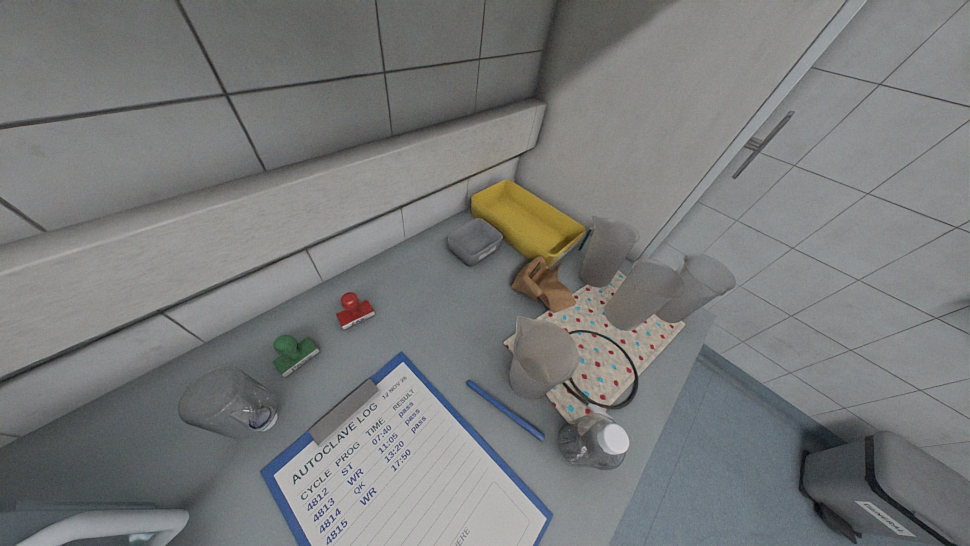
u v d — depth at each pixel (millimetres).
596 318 579
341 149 437
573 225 703
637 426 454
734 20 411
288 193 375
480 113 589
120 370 403
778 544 1065
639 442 439
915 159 794
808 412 1297
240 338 480
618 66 540
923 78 731
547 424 442
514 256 677
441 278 610
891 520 980
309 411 420
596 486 396
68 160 263
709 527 1077
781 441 1311
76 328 304
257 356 463
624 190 644
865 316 1015
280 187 364
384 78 418
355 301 480
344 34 353
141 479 352
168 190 324
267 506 348
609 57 543
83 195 282
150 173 306
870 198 883
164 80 274
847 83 815
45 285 268
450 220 739
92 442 370
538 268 617
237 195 343
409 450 398
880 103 792
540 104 662
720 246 1237
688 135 513
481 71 536
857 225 928
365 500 358
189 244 331
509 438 424
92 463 357
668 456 1221
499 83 587
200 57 282
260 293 487
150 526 253
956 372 924
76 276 280
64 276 274
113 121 267
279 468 371
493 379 479
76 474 349
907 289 916
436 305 564
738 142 471
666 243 1397
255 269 455
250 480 362
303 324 508
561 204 788
